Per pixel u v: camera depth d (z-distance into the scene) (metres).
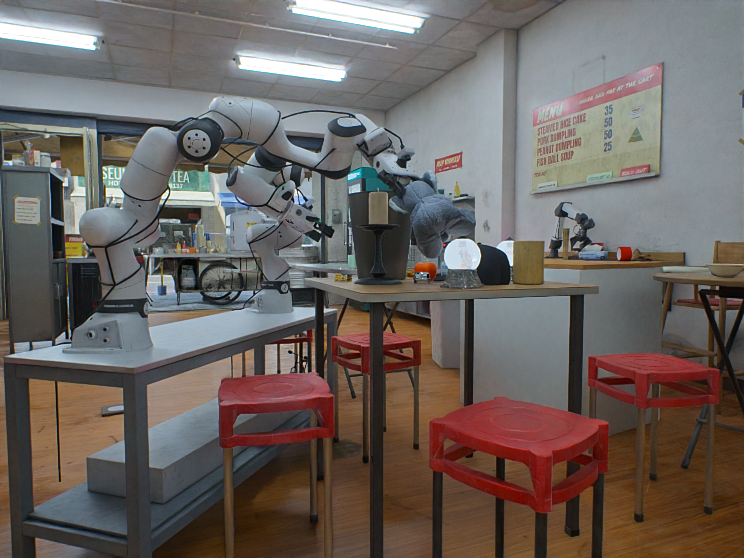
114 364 1.247
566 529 1.552
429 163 6.505
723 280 1.751
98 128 6.578
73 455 2.149
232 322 1.965
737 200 3.055
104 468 1.484
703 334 3.266
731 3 3.060
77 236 9.174
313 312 2.276
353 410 2.747
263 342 1.779
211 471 1.634
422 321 6.146
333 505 1.727
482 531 1.567
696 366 1.694
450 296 1.316
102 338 1.397
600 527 1.148
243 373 3.408
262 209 1.594
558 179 4.392
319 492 1.819
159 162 1.372
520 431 1.089
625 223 3.792
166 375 1.321
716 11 3.143
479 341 2.734
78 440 2.318
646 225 3.629
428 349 4.423
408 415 2.663
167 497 1.442
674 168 3.423
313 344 4.661
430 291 1.297
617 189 3.851
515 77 4.897
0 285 6.155
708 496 1.662
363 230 1.745
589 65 4.072
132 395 1.222
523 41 4.793
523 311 2.469
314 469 1.604
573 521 1.535
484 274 1.503
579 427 1.114
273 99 7.094
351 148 1.498
